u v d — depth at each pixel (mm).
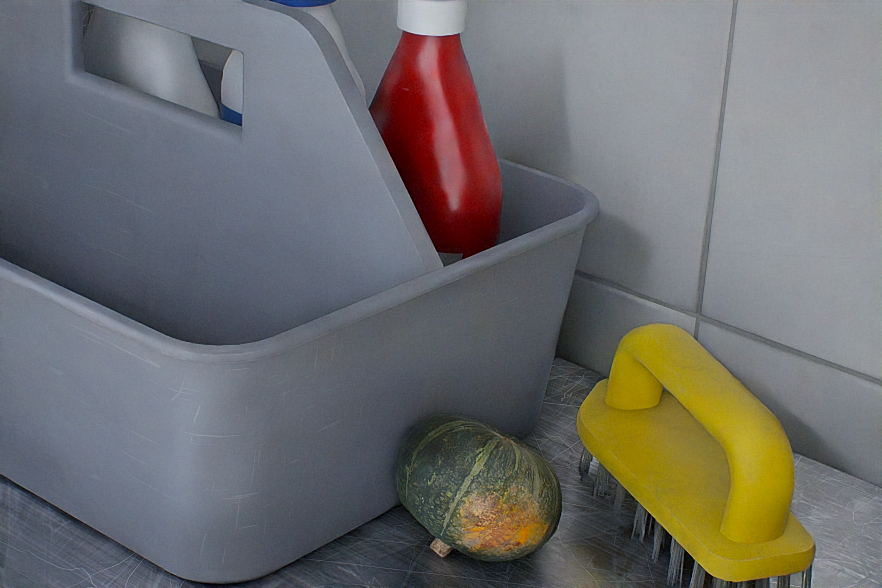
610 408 816
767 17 848
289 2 823
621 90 916
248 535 722
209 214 827
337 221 772
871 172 834
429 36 780
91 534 766
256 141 792
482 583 746
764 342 903
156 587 731
